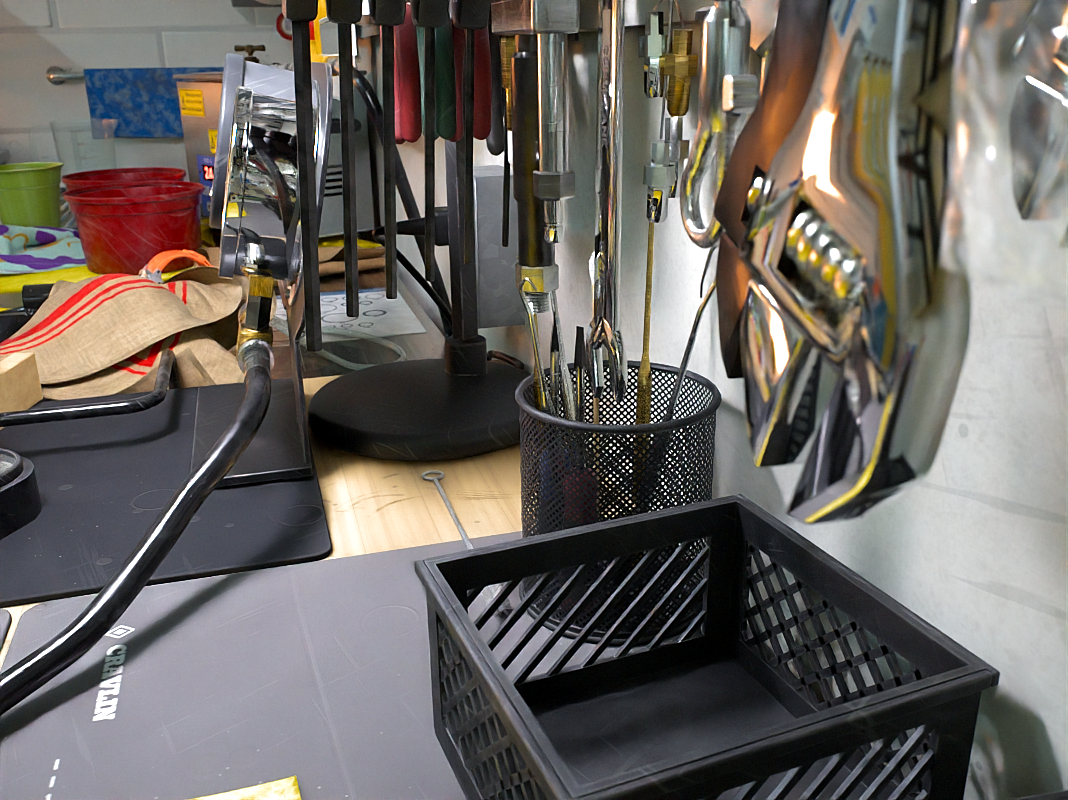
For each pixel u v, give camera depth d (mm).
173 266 1232
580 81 571
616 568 362
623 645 377
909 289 143
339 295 1112
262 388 495
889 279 146
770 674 369
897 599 327
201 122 1422
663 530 365
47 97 2079
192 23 2112
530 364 745
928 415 152
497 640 352
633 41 490
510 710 257
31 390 698
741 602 381
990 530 281
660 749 343
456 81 590
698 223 269
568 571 404
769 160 216
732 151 233
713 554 378
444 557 335
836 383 161
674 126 354
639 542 362
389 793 328
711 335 441
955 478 293
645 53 343
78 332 790
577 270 613
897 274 144
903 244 143
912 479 159
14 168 1474
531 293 398
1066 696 260
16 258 1252
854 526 347
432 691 349
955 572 297
